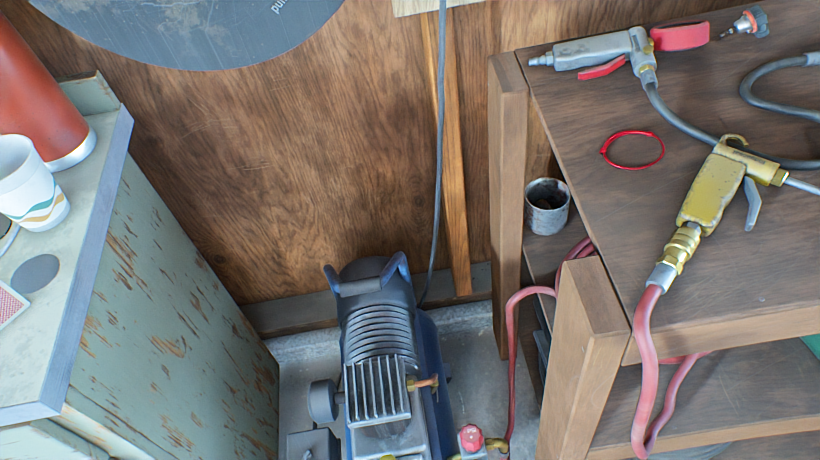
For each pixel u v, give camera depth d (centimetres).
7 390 57.1
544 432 90.9
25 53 67.2
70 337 62.2
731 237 57.1
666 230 58.6
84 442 68.6
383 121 104.3
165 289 89.5
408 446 89.0
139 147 102.2
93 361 67.8
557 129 69.4
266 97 97.2
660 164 64.0
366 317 101.6
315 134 104.7
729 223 58.1
